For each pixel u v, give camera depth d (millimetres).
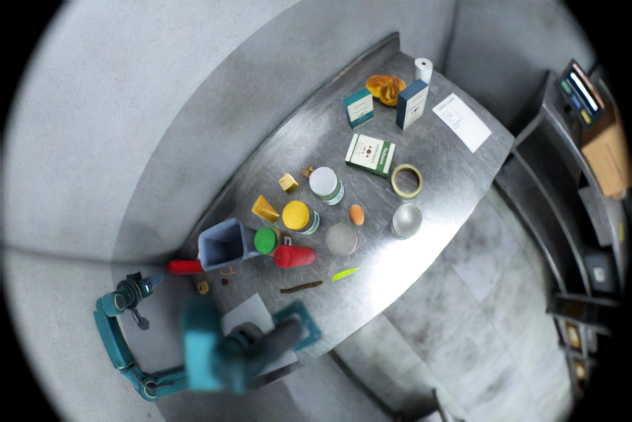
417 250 500
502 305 889
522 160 627
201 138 456
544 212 714
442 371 953
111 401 136
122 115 244
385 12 449
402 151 563
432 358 1015
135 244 485
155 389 196
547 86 295
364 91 505
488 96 873
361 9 406
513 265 912
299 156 680
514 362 687
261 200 656
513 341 757
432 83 559
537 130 575
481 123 471
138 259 531
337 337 524
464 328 980
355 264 552
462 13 537
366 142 570
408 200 533
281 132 619
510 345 760
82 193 240
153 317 467
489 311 927
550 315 586
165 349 421
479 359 855
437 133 531
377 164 547
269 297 621
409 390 1002
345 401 852
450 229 474
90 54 99
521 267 874
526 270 847
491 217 1055
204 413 341
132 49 169
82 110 151
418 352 1067
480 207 1102
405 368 1067
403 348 1114
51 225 167
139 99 256
